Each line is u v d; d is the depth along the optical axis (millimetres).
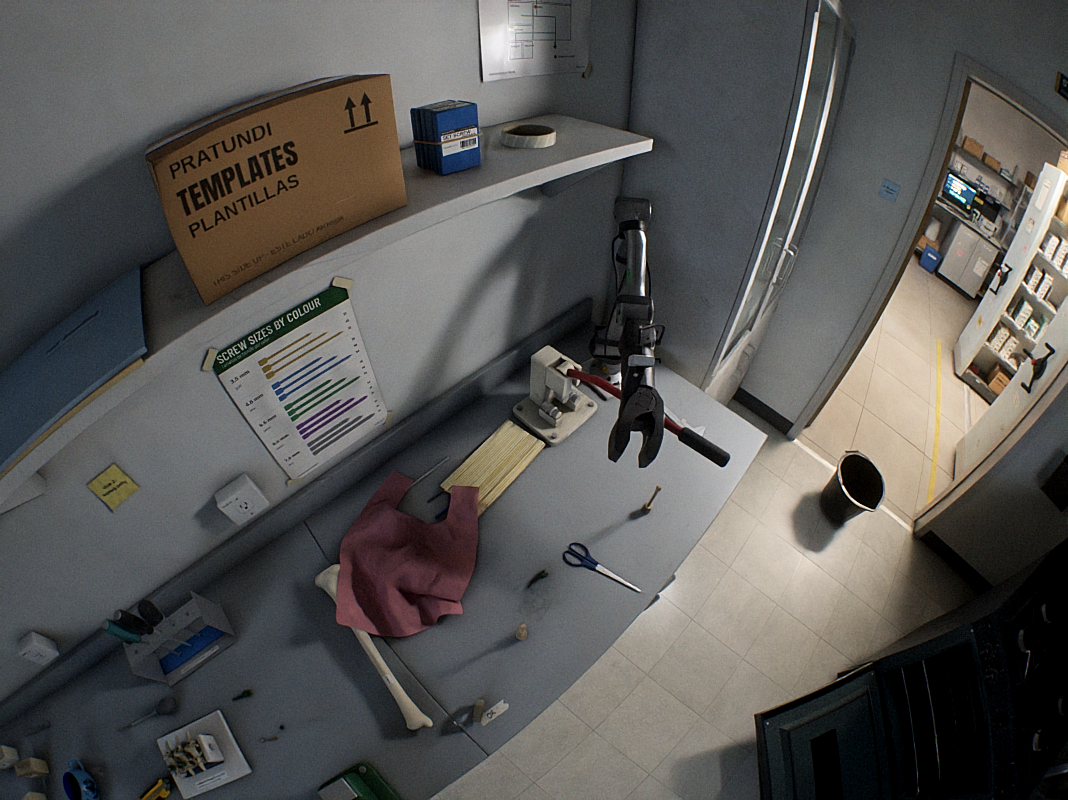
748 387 2141
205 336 318
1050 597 387
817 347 1683
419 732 566
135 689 508
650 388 747
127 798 298
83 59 201
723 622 1423
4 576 311
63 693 416
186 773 395
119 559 537
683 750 1068
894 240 1145
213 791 398
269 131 285
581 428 1038
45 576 395
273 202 326
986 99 1928
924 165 888
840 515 1583
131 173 332
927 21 544
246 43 343
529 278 1021
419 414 978
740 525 1726
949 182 2997
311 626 699
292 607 723
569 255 1086
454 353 977
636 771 1035
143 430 504
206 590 721
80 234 313
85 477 438
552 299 1142
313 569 787
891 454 1881
